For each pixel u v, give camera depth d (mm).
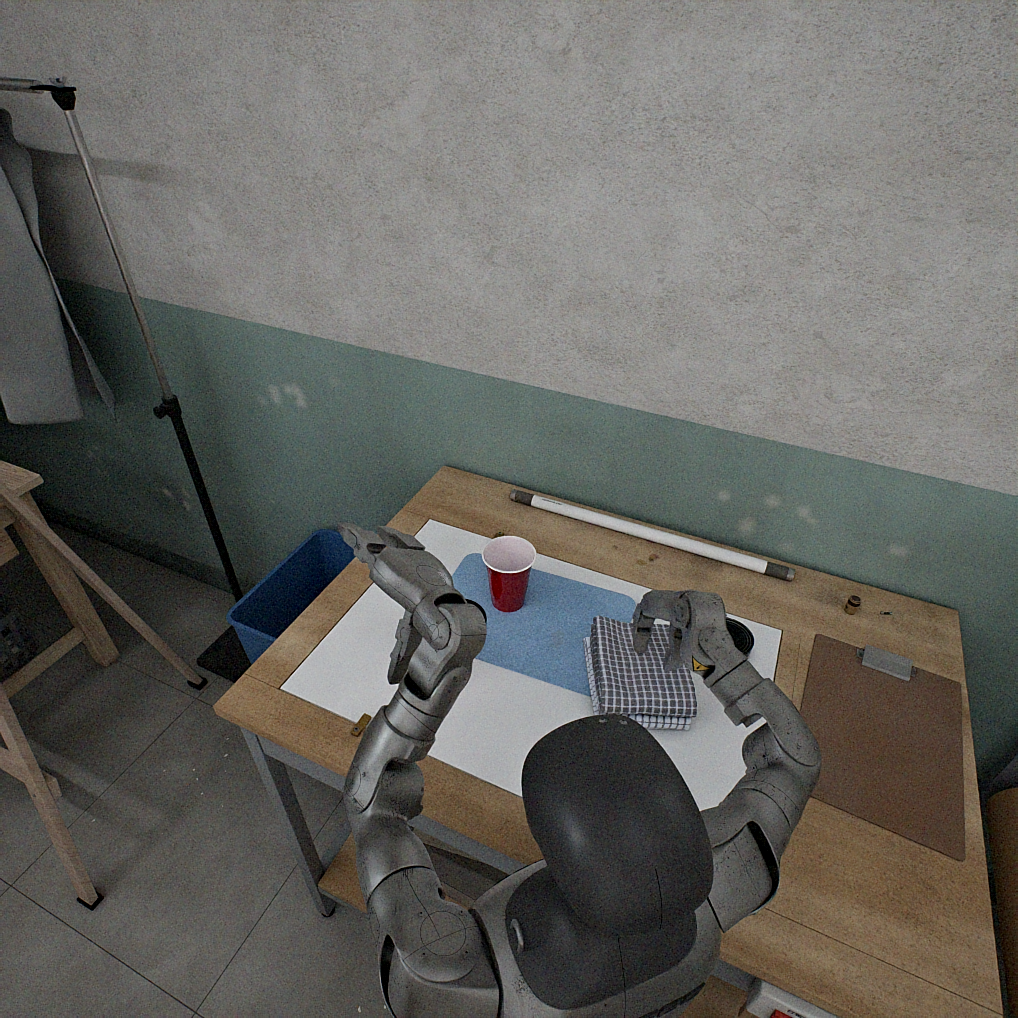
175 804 1756
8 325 1580
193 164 1362
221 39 1179
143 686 2050
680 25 887
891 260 938
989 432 1012
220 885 1599
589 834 406
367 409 1552
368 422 1576
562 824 420
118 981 1442
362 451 1644
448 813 884
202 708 1991
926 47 798
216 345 1649
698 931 532
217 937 1511
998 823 1215
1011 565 1114
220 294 1544
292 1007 1409
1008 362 949
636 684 972
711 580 1244
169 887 1594
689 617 815
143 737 1911
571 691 1042
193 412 1851
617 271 1114
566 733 470
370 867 590
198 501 2113
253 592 1661
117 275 1659
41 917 1539
